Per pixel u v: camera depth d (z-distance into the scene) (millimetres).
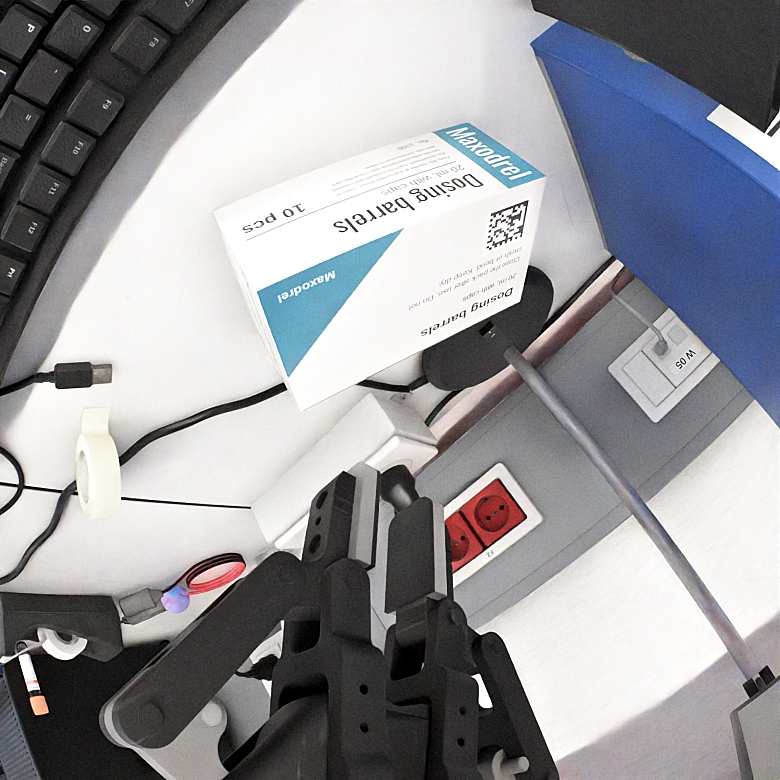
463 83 243
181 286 253
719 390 429
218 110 190
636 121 220
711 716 398
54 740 394
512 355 471
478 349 443
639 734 435
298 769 79
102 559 410
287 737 84
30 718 390
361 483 147
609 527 461
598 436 486
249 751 88
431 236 226
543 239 407
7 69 106
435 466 573
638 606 481
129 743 65
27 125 125
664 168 236
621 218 365
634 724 442
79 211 167
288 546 473
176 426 328
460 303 283
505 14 215
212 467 400
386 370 433
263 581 103
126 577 462
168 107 175
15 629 334
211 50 165
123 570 447
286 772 77
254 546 572
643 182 275
